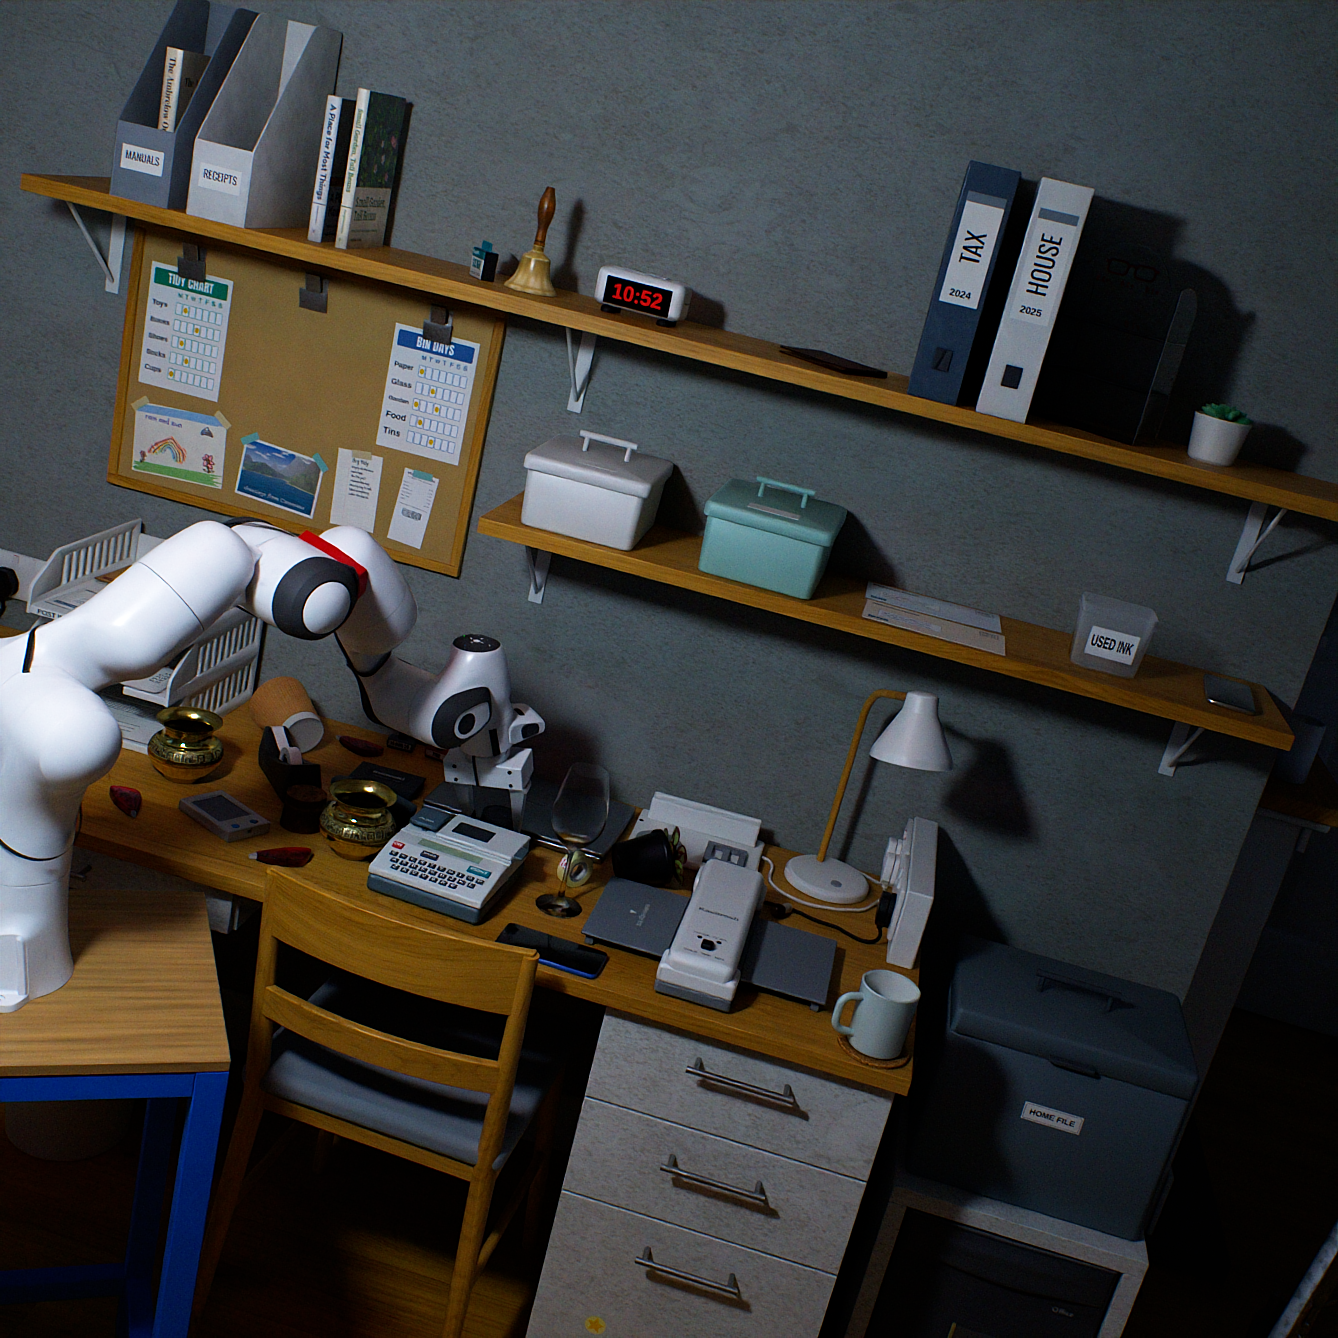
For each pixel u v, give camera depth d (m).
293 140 2.394
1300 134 2.253
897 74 2.332
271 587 1.823
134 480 2.727
